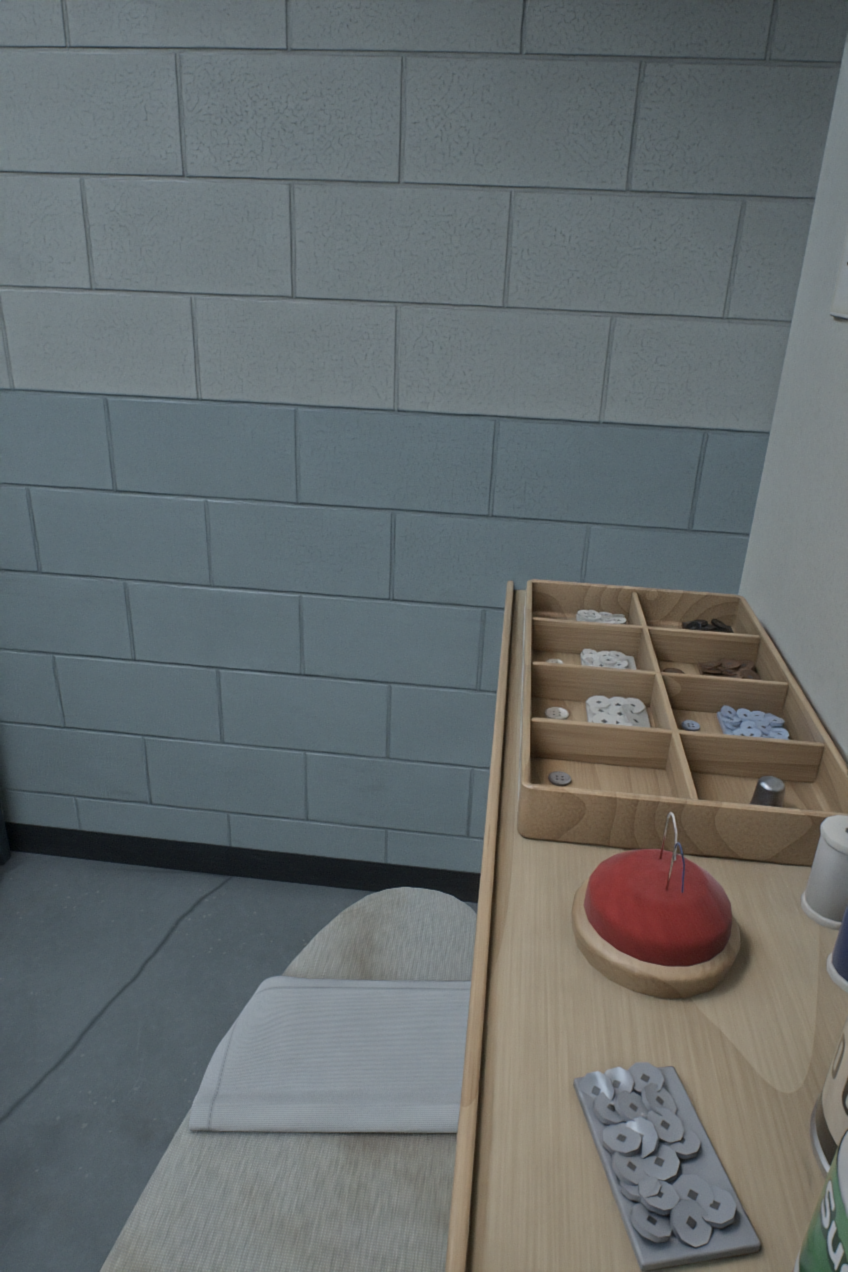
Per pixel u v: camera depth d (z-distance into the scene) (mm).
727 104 1455
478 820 2107
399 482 1788
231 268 1656
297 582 1906
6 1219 1444
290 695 2025
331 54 1492
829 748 468
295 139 1553
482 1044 323
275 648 1980
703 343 1612
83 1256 1396
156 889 2206
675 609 686
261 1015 739
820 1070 316
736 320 1589
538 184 1537
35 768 2202
